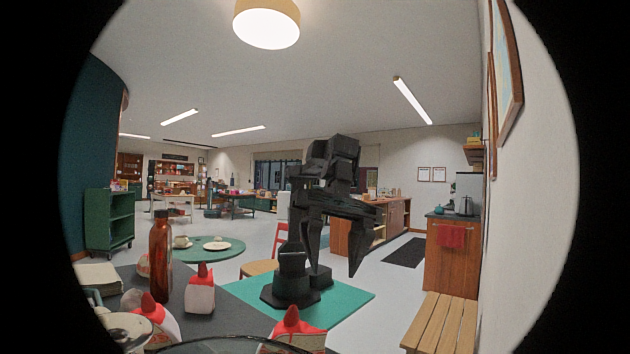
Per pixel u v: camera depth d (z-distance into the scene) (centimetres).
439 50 252.7
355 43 254.8
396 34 232.0
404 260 362.4
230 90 409.8
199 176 848.9
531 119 35.9
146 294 32.9
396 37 237.3
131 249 329.4
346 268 321.7
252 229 549.7
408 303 224.0
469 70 289.4
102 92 290.5
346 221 376.2
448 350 93.6
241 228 554.3
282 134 788.4
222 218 678.5
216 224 584.1
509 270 53.0
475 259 223.6
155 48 262.2
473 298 221.1
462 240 226.8
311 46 265.4
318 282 81.8
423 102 426.0
